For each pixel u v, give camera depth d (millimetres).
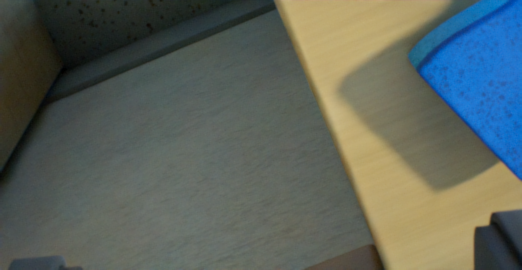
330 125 398
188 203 668
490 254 97
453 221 413
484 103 368
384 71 391
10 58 1017
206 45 1069
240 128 768
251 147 718
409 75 391
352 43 386
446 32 370
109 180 781
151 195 711
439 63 362
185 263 582
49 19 1190
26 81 1040
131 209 702
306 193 604
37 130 1031
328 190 595
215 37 1087
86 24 1194
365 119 397
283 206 600
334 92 393
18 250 718
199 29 1114
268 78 860
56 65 1174
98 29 1196
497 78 364
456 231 415
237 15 1100
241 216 612
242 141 738
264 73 880
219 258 570
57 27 1194
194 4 1189
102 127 935
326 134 681
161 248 617
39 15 1184
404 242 416
